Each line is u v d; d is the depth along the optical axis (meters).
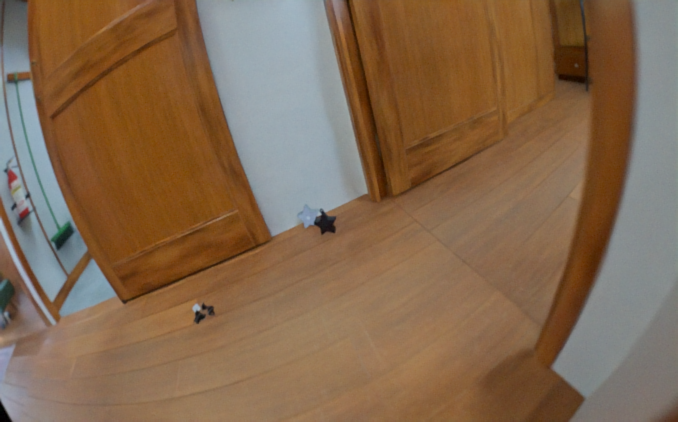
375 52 0.879
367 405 0.400
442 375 0.422
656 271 0.145
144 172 0.721
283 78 0.903
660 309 0.127
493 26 1.078
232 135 0.876
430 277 0.670
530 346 0.402
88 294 0.799
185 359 0.523
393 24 0.883
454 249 0.737
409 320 0.568
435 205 0.964
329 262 0.829
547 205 0.759
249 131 0.900
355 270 0.770
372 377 0.456
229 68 0.808
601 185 0.208
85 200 0.602
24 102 0.561
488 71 1.141
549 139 1.163
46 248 0.687
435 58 0.996
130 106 0.642
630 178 0.176
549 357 0.331
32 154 0.672
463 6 0.986
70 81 0.470
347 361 0.503
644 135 0.149
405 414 0.367
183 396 0.413
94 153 0.597
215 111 0.793
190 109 0.755
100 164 0.619
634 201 0.174
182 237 0.837
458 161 1.188
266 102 0.900
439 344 0.488
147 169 0.725
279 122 0.941
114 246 0.700
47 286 0.588
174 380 0.452
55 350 0.364
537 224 0.703
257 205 0.948
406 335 0.533
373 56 0.880
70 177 0.547
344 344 0.546
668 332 0.075
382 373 0.460
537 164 0.998
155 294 0.799
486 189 0.958
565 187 0.801
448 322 0.531
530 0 1.342
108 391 0.339
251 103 0.877
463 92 1.104
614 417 0.078
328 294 0.704
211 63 0.774
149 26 0.598
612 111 0.174
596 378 0.227
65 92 0.466
